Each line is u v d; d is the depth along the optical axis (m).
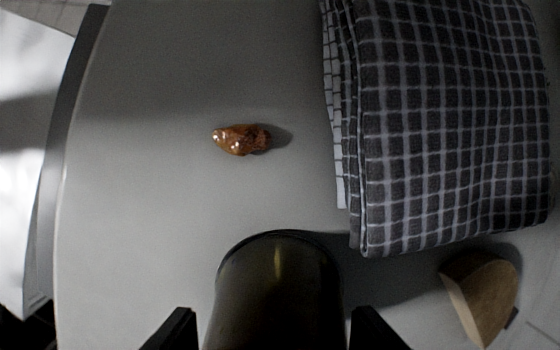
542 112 0.100
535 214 0.106
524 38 0.097
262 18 0.159
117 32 0.153
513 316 0.192
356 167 0.132
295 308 0.092
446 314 0.193
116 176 0.164
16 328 0.519
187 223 0.170
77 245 0.167
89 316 0.174
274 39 0.161
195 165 0.167
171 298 0.175
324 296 0.110
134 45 0.156
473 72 0.101
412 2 0.096
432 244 0.118
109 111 0.159
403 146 0.108
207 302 0.177
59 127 0.173
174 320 0.072
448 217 0.116
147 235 0.170
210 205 0.170
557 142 0.184
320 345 0.074
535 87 0.100
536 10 0.167
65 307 0.172
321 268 0.139
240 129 0.153
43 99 0.220
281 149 0.168
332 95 0.155
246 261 0.141
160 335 0.061
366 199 0.123
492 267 0.159
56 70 0.218
